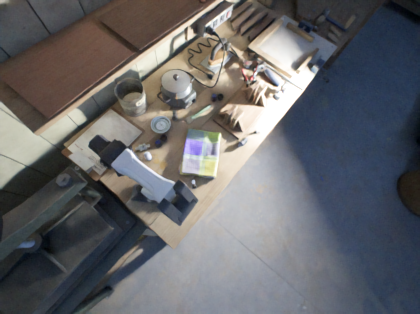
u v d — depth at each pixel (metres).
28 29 0.631
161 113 1.096
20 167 0.923
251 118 1.109
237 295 1.590
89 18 0.723
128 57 0.647
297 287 1.642
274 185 1.940
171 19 0.726
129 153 0.602
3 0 0.548
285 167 2.016
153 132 1.052
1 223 0.495
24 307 0.740
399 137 2.259
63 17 0.683
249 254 1.704
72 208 0.874
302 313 1.580
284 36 1.369
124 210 0.991
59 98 0.574
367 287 1.682
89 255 0.906
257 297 1.595
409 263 1.778
